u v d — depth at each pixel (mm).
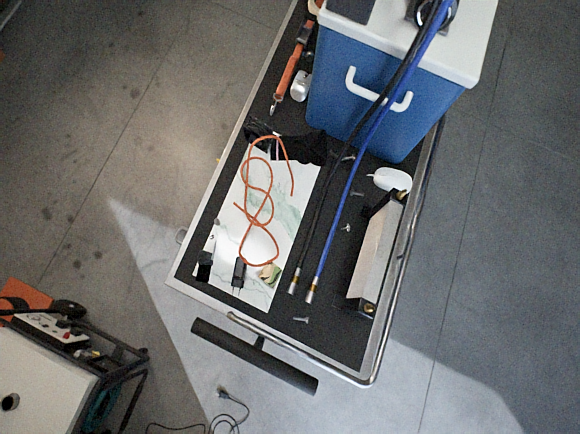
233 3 2168
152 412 1544
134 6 2128
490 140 1990
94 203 1786
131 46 2050
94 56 2020
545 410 1620
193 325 606
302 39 944
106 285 1680
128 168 1845
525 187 1921
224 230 812
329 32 580
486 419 1598
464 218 1856
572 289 1779
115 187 1814
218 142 1910
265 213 827
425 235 1821
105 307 1653
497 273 1784
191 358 1610
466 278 1769
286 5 2183
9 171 1811
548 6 2278
